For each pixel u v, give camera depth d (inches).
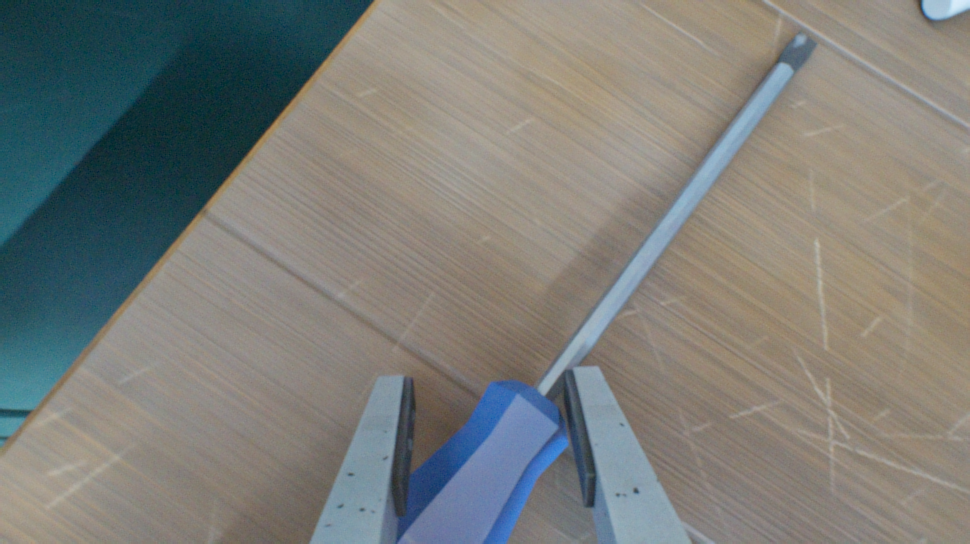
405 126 7.05
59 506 5.92
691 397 6.72
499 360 6.60
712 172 6.91
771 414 6.77
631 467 4.88
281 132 6.89
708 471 6.57
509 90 7.27
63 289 11.72
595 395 5.66
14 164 9.11
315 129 6.94
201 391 6.25
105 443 6.07
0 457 5.98
